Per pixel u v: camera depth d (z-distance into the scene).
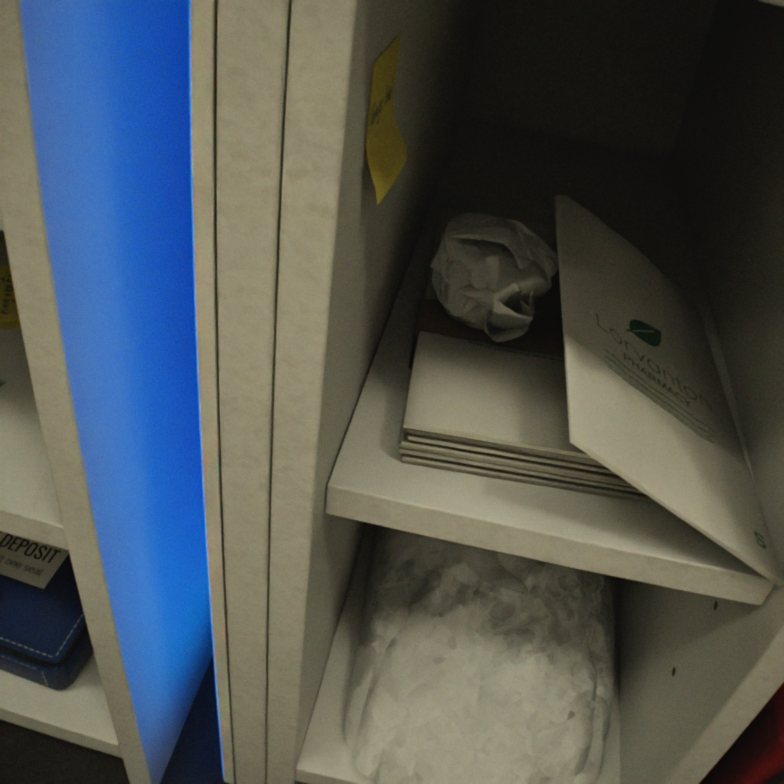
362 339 0.377
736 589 0.348
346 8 0.211
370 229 0.327
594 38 0.705
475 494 0.361
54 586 0.563
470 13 0.603
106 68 0.287
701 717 0.391
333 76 0.223
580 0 0.688
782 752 0.375
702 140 0.639
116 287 0.341
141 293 0.369
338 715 0.514
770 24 0.501
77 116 0.275
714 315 0.522
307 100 0.229
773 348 0.406
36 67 0.242
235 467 0.326
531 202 0.627
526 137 0.749
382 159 0.289
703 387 0.429
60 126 0.266
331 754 0.492
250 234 0.259
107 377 0.351
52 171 0.268
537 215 0.609
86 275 0.311
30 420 0.453
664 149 0.755
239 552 0.360
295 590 0.369
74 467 0.346
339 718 0.513
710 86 0.642
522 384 0.387
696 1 0.668
